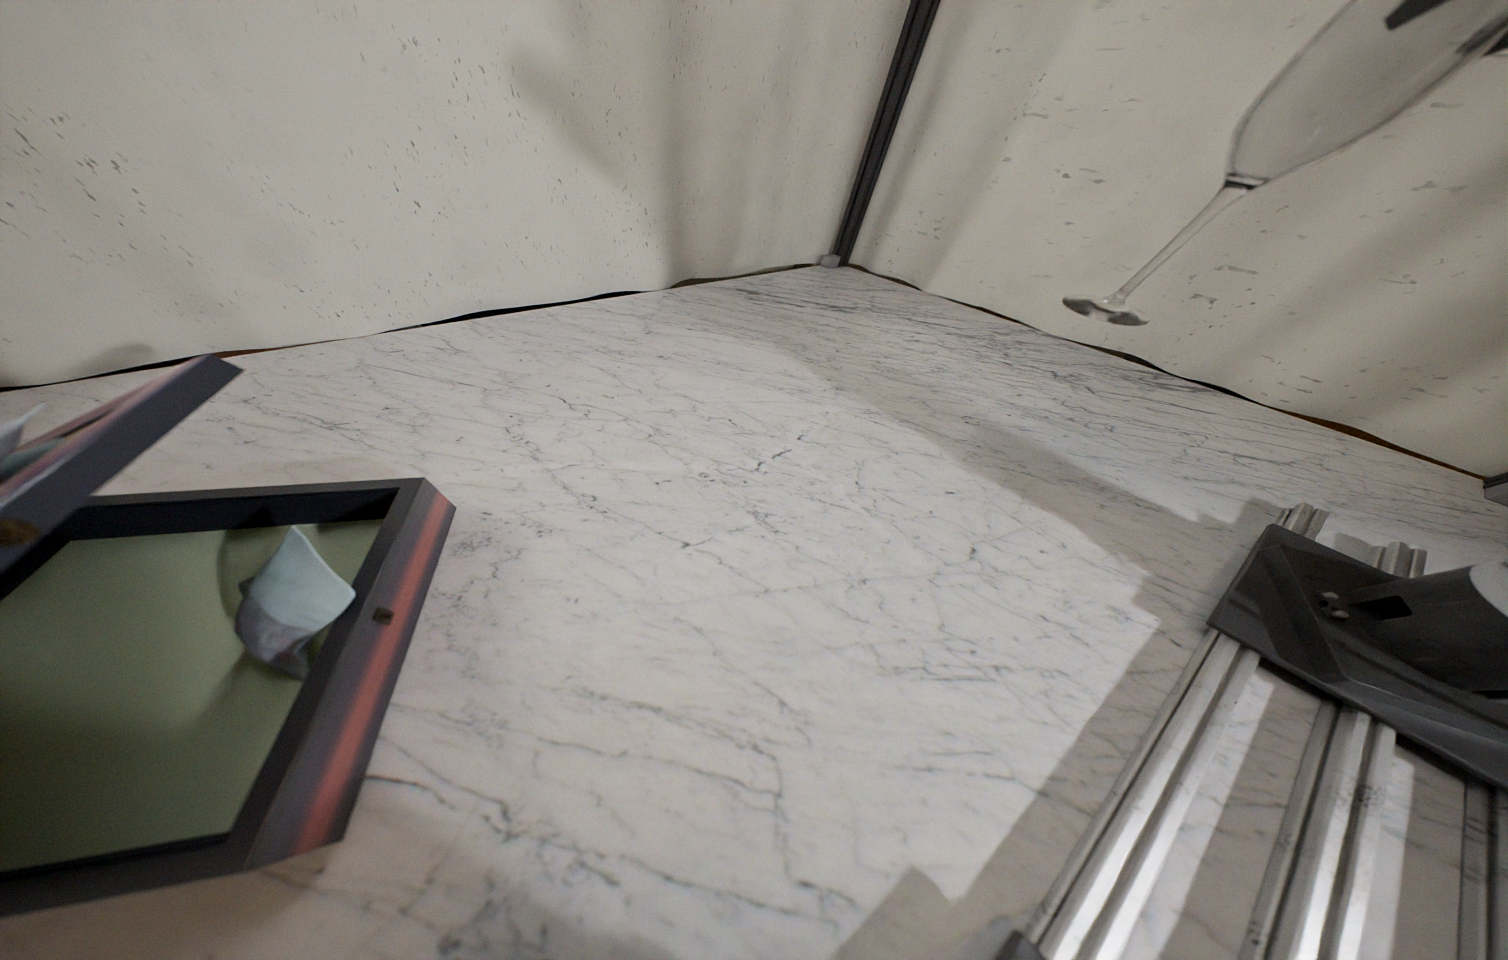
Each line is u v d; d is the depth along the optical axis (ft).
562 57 1.508
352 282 1.639
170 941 0.560
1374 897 0.680
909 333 2.220
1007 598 1.050
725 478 1.298
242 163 1.266
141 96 1.093
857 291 2.647
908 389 1.784
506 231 1.827
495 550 1.047
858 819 0.707
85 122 1.087
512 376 1.639
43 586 0.872
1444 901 0.682
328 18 1.186
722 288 2.516
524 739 0.757
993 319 2.457
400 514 0.906
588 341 1.898
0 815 0.617
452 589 0.962
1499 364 1.490
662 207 2.066
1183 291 1.937
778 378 1.774
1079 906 0.605
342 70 1.267
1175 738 0.781
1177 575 1.143
